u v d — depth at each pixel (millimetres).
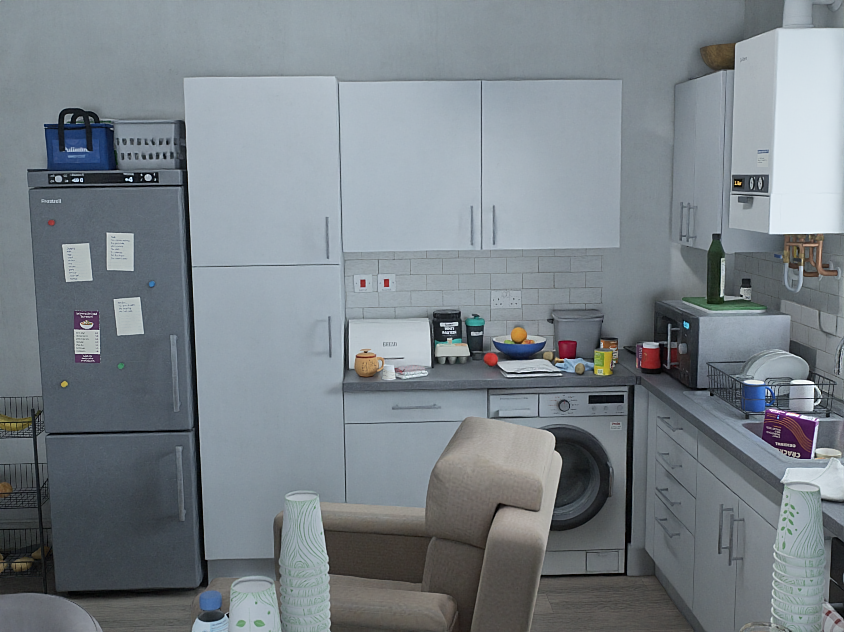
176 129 3954
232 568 4192
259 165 3896
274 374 4017
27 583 4267
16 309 4510
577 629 3772
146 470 4008
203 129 3867
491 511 2552
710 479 3345
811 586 1552
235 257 3943
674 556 3767
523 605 2422
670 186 4566
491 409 4120
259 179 3904
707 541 3387
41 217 3847
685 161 4321
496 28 4430
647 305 4640
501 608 2435
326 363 4020
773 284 4182
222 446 4049
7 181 4428
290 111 3872
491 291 4580
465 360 4355
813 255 3789
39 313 3899
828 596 2482
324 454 4073
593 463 4148
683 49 4480
